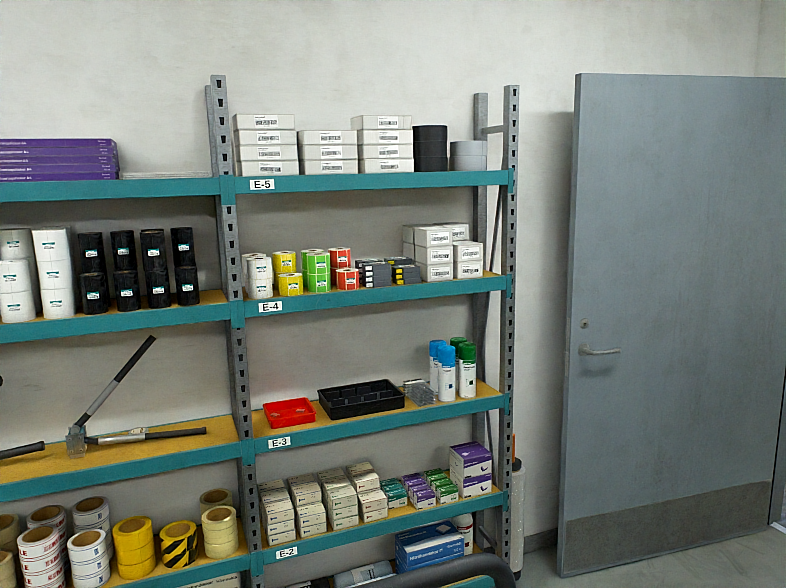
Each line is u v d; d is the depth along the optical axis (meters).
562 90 2.345
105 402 1.936
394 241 2.202
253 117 1.723
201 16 1.832
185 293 1.743
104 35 1.749
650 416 2.490
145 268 1.702
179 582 1.874
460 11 2.133
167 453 1.802
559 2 2.270
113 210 1.842
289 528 2.005
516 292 2.440
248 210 1.990
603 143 2.183
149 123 1.834
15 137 1.715
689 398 2.531
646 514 2.586
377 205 2.152
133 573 1.838
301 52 1.959
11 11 1.658
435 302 2.311
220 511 2.000
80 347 1.879
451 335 2.365
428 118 2.163
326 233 2.102
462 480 2.240
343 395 2.162
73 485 1.705
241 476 2.108
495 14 2.184
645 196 2.277
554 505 2.729
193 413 2.047
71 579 1.851
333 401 2.070
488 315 2.411
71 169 1.581
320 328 2.159
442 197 2.241
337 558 2.361
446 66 2.152
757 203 2.435
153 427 1.989
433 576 0.745
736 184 2.387
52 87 1.725
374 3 2.017
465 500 2.236
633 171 2.241
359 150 1.895
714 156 2.332
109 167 1.613
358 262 2.019
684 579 2.514
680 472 2.597
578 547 2.513
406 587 0.731
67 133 1.760
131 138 1.823
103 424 1.946
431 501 2.195
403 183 1.904
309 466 2.243
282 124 1.755
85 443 1.798
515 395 2.534
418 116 2.147
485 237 2.292
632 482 2.530
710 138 2.310
